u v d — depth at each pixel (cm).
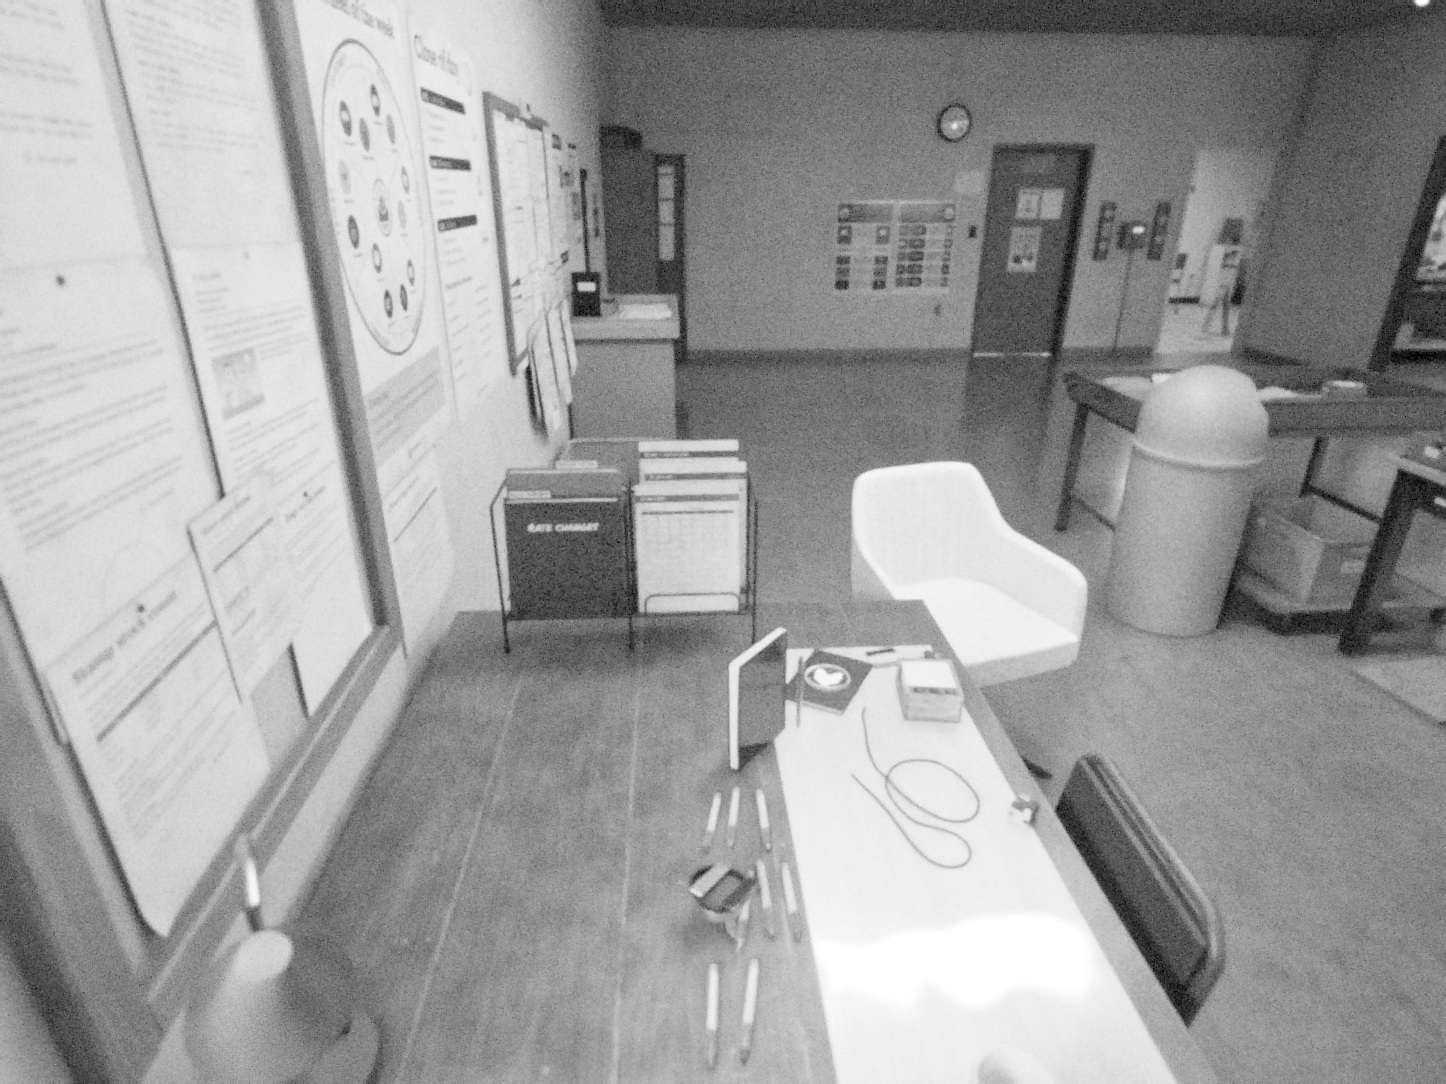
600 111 656.2
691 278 830.6
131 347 80.3
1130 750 266.4
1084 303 865.5
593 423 420.9
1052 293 869.5
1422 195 676.8
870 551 254.7
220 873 92.3
